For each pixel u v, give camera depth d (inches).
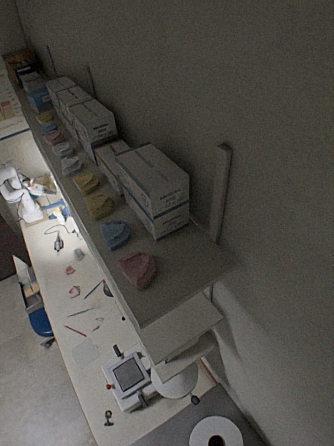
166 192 18.54
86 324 56.92
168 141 21.90
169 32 15.25
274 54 10.15
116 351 47.30
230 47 11.93
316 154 10.66
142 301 18.11
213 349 38.09
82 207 25.48
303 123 10.54
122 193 25.85
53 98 38.15
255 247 17.63
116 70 24.65
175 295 18.27
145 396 42.64
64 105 31.88
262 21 9.82
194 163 19.79
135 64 20.85
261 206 15.29
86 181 26.62
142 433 41.90
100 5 21.24
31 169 95.24
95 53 27.43
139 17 17.16
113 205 25.39
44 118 39.69
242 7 10.24
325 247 12.34
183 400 45.40
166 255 20.75
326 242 12.16
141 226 23.16
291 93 10.37
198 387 46.81
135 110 24.99
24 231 78.54
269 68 10.69
